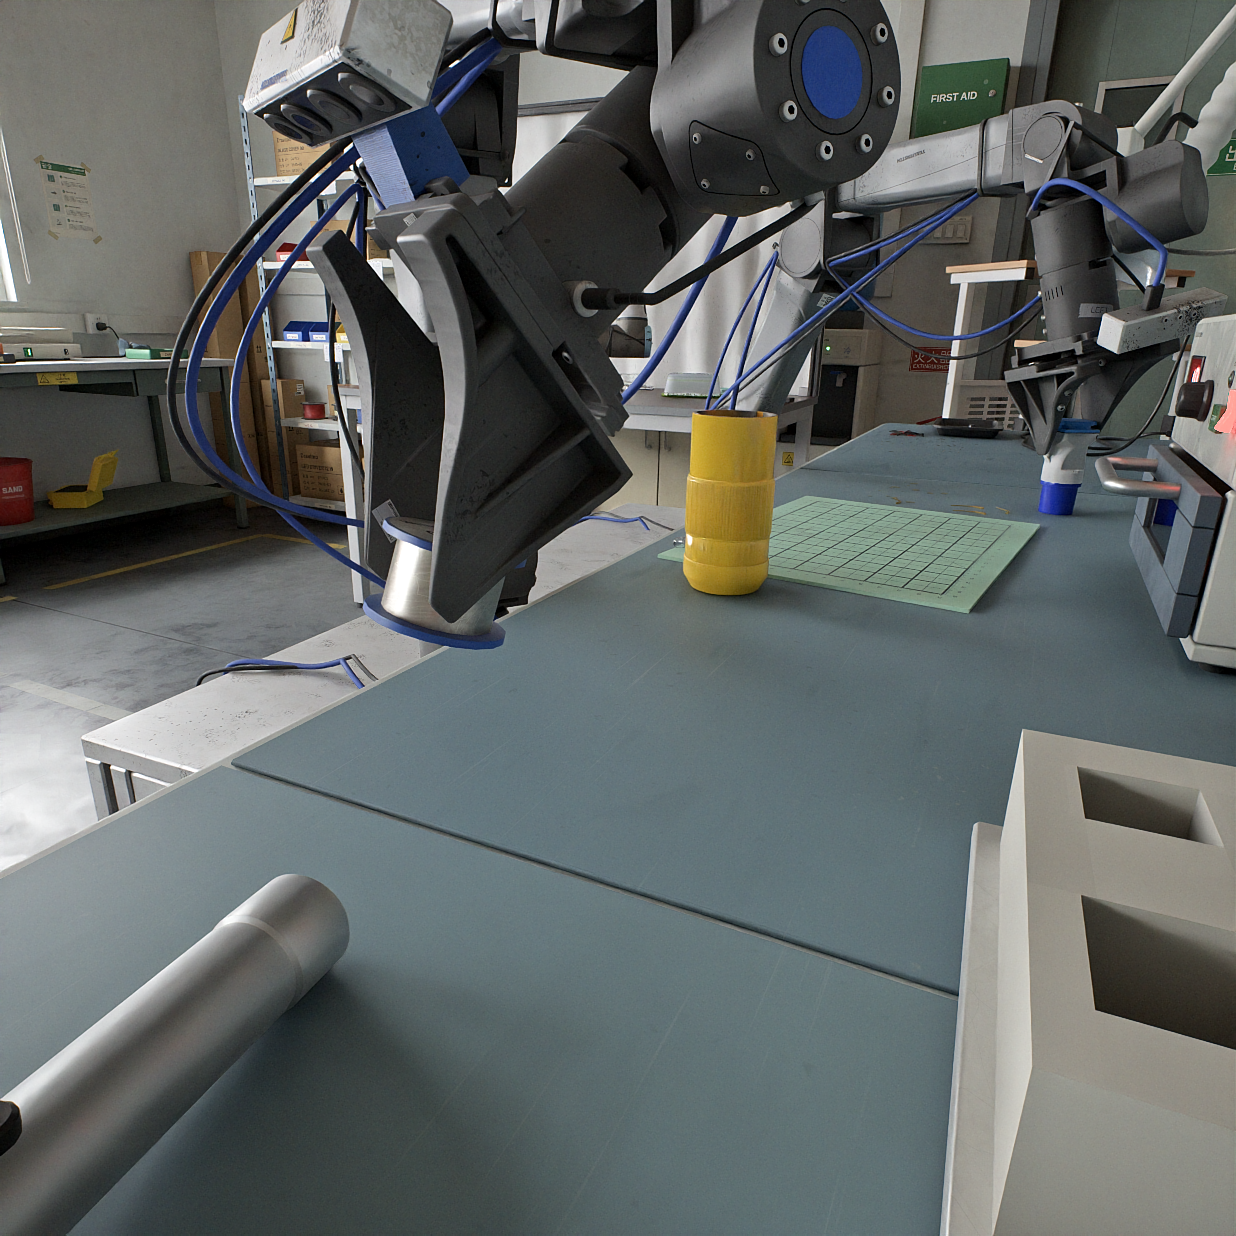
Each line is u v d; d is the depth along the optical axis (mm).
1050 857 190
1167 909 173
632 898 248
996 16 2790
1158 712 381
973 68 2759
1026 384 763
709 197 273
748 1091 186
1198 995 174
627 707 374
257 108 264
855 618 499
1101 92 2847
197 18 4019
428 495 331
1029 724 366
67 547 3645
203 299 338
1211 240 2838
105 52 3671
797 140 238
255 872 256
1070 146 678
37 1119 144
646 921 239
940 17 2856
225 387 3823
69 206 3636
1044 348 737
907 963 225
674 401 2429
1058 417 755
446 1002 209
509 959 223
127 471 4061
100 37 3643
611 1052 195
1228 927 168
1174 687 409
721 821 289
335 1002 208
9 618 2770
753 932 240
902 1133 177
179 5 3931
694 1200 162
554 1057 194
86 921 234
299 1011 205
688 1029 202
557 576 929
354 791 302
